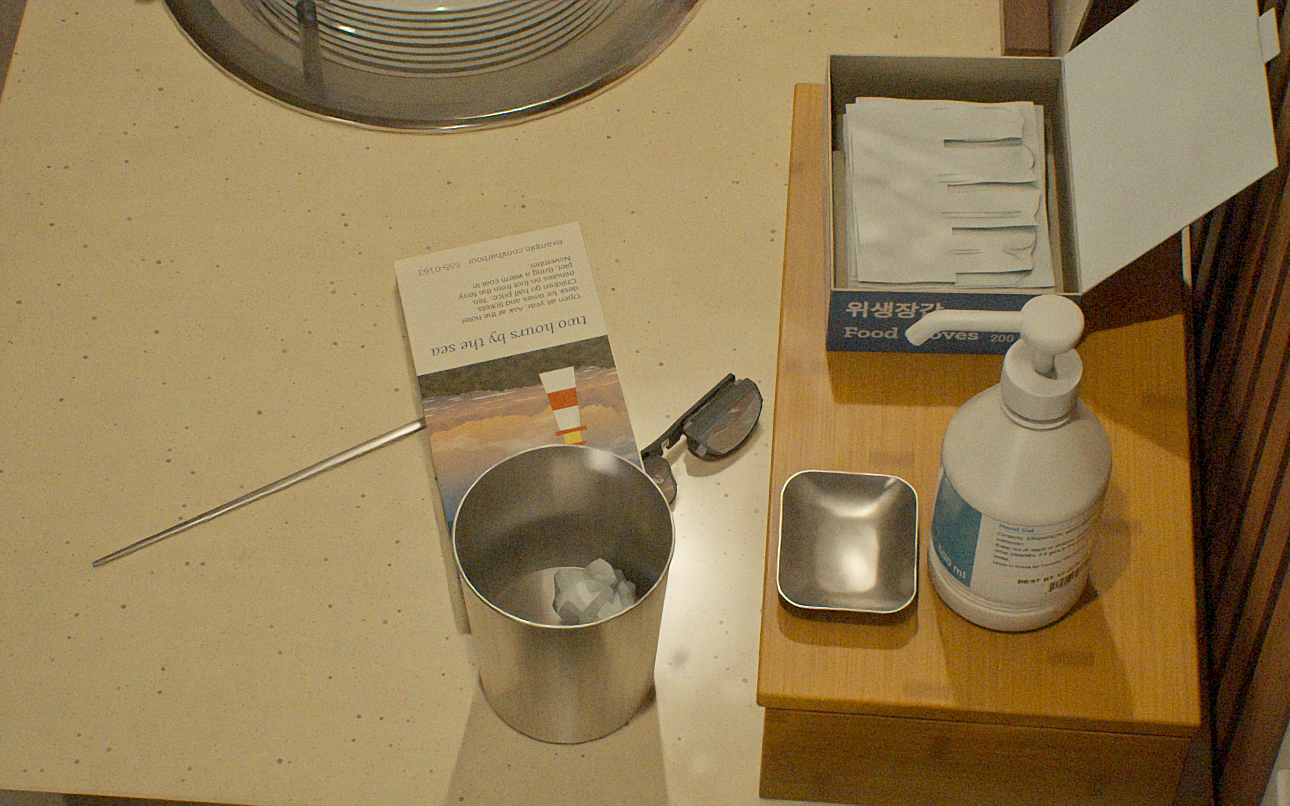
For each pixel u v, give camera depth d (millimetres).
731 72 1659
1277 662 1234
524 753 1402
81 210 1597
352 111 1632
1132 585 1349
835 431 1399
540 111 1635
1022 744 1331
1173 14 1419
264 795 1388
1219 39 1384
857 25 1681
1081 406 1260
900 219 1433
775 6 1689
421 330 1528
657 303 1562
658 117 1639
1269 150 1323
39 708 1415
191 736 1406
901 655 1326
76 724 1410
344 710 1415
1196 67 1389
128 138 1627
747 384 1506
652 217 1597
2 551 1468
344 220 1594
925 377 1418
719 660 1432
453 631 1441
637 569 1406
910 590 1332
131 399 1523
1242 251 1446
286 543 1471
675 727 1410
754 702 1419
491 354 1514
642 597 1316
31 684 1423
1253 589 1329
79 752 1401
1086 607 1342
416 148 1625
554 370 1503
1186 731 1311
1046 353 1208
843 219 1472
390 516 1481
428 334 1526
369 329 1551
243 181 1610
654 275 1573
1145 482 1383
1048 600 1316
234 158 1619
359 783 1392
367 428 1513
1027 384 1227
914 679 1319
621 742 1405
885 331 1414
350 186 1608
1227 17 1386
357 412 1519
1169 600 1345
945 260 1418
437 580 1459
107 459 1501
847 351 1427
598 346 1510
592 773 1396
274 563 1464
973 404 1276
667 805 1386
